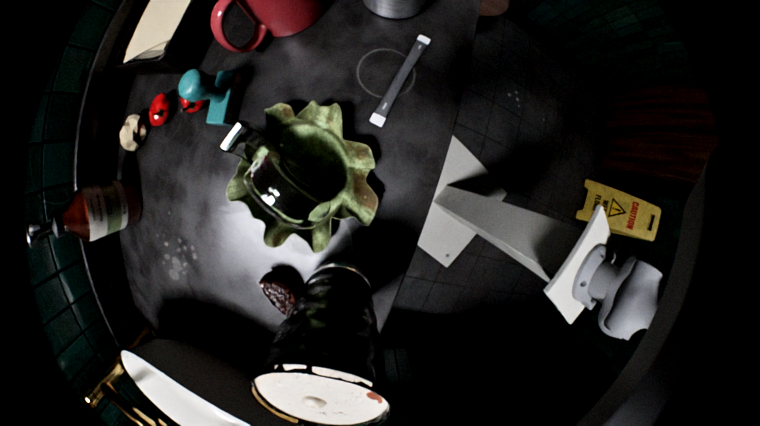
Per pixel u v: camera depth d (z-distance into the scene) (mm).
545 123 920
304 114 162
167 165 178
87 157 98
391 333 882
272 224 190
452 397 551
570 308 244
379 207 201
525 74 856
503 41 811
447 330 981
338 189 195
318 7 140
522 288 1138
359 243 208
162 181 181
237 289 214
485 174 955
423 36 163
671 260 352
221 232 199
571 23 505
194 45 129
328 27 160
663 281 380
